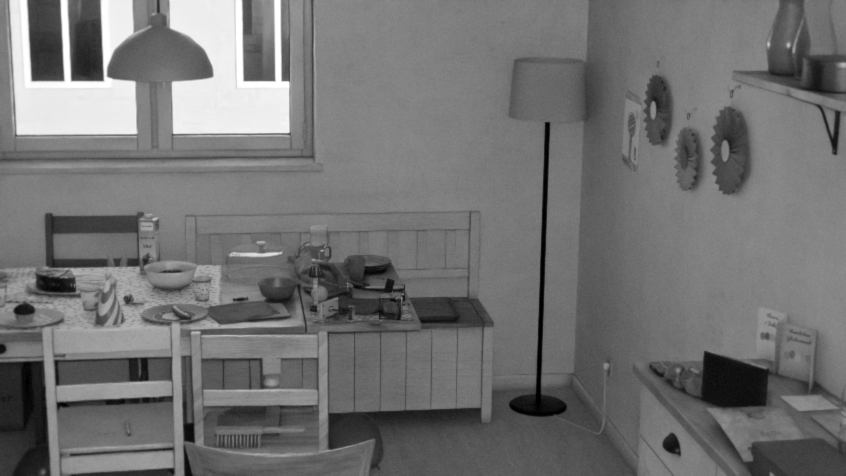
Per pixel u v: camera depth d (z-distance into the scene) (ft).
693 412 11.086
